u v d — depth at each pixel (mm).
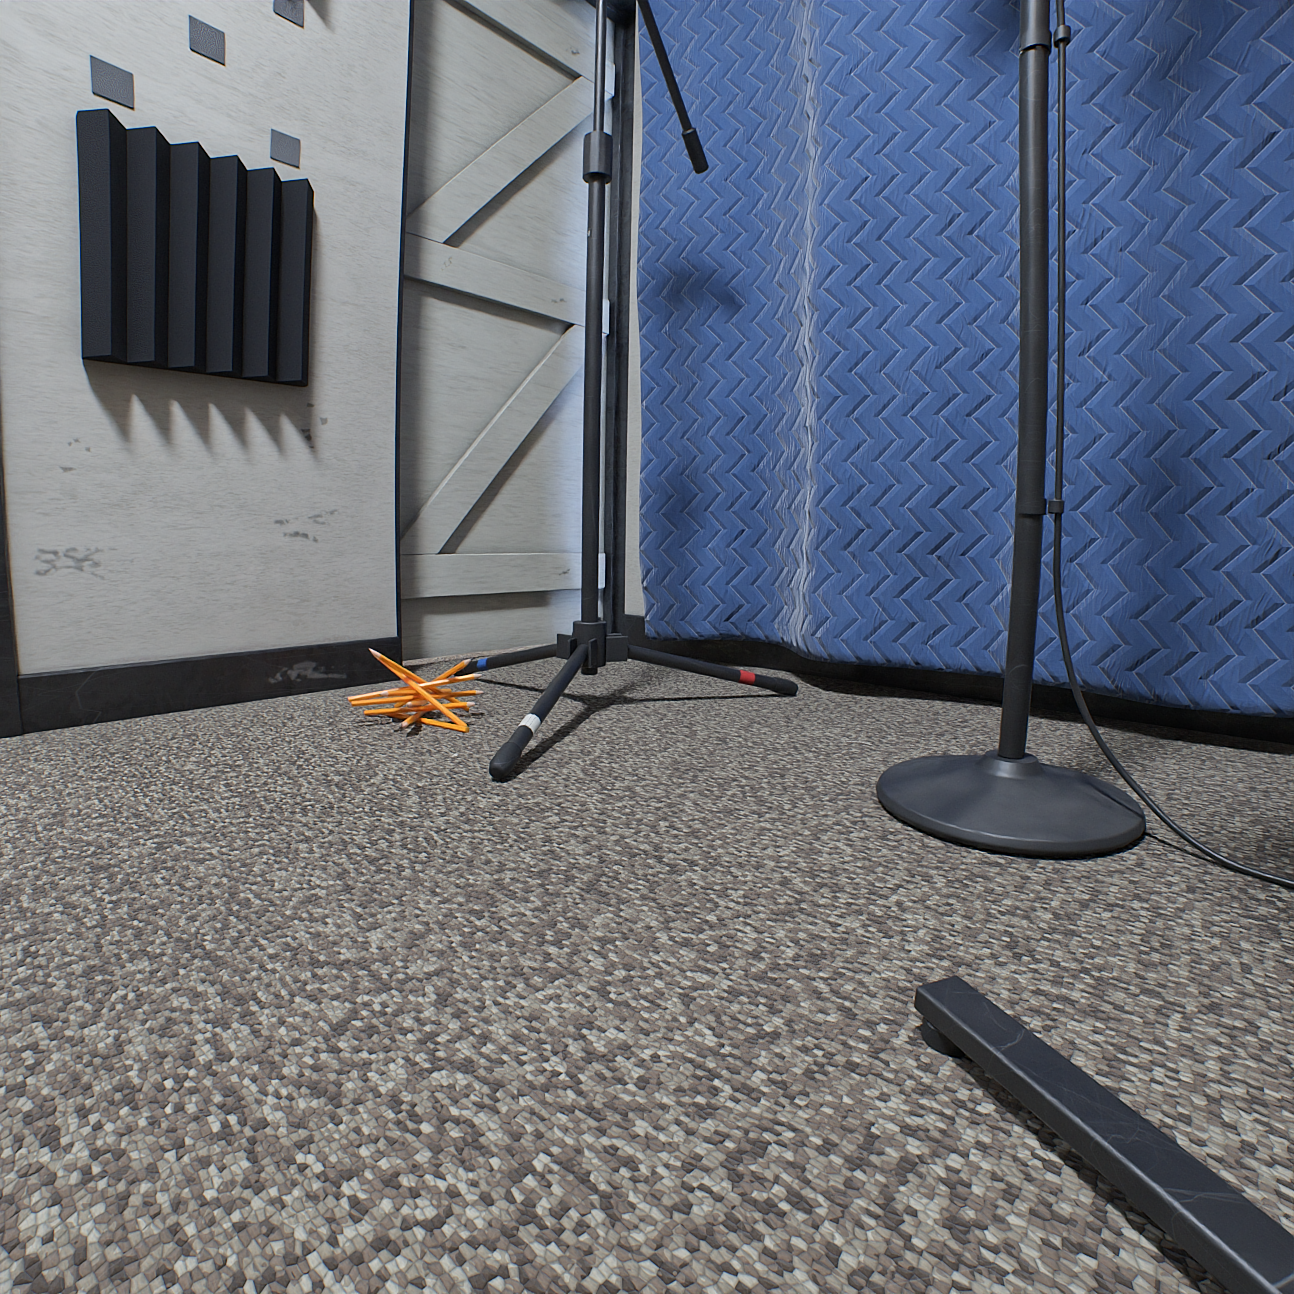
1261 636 784
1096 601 903
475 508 1414
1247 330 751
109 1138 249
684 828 601
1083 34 832
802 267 1173
